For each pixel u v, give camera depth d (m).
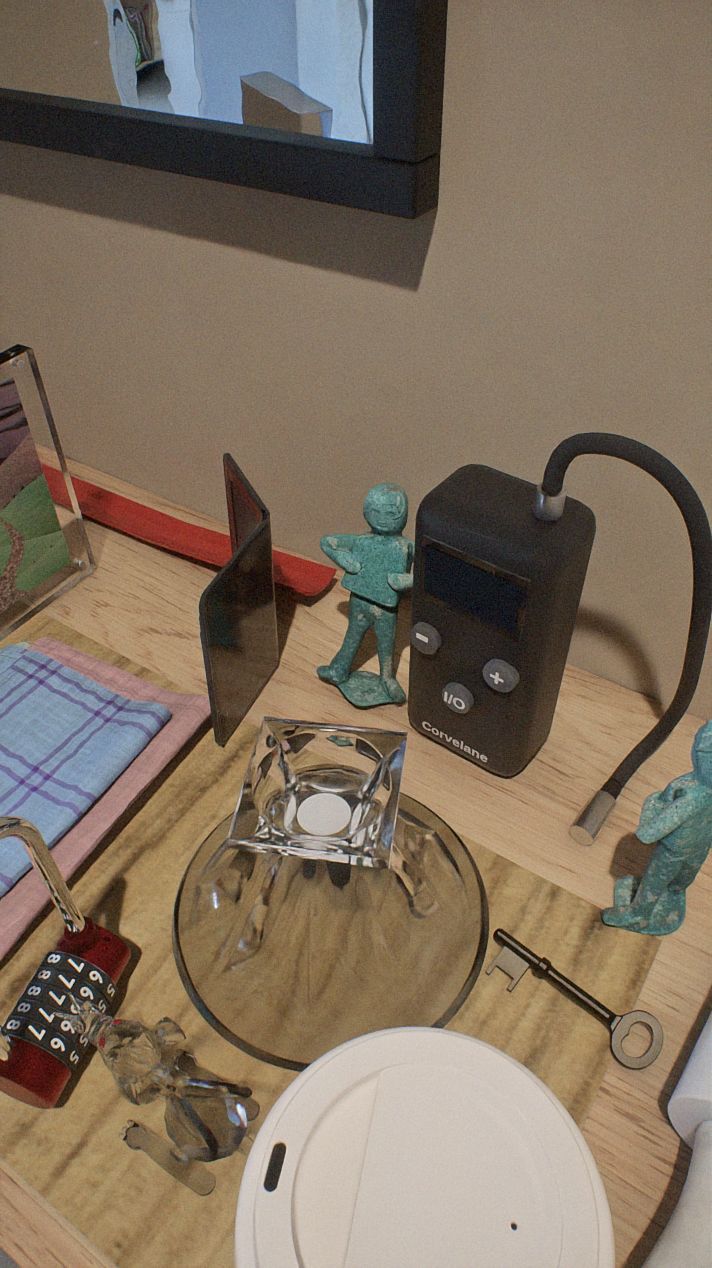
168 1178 0.303
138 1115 0.319
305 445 0.505
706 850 0.342
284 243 0.427
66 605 0.532
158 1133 0.314
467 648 0.381
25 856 0.379
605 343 0.364
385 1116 0.203
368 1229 0.187
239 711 0.452
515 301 0.376
